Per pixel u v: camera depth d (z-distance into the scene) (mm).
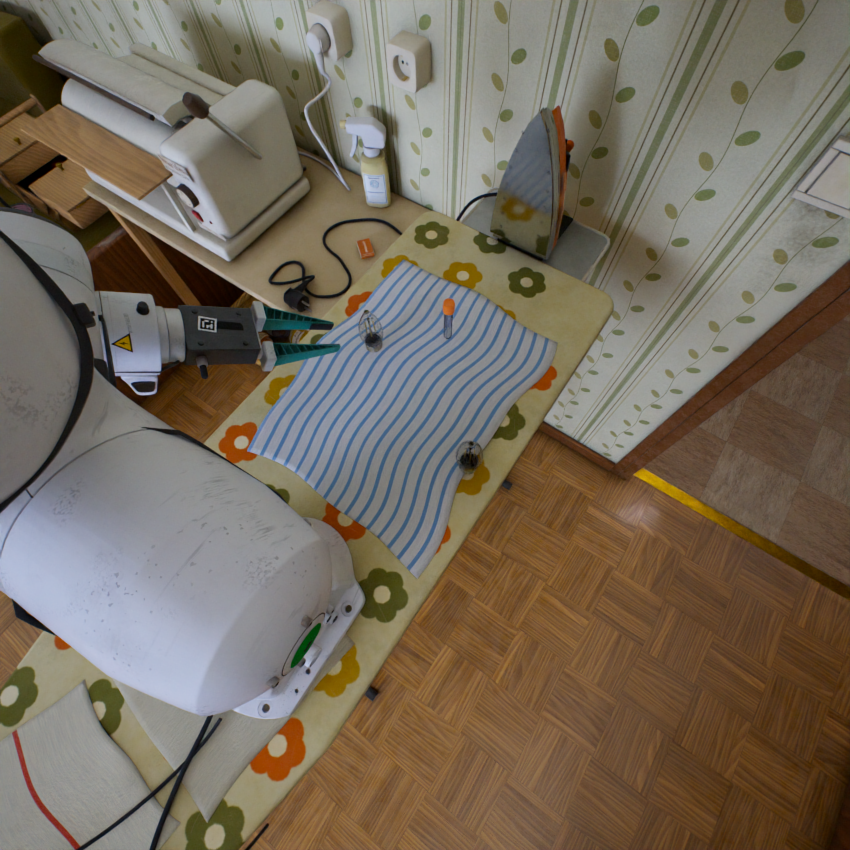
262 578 191
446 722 1232
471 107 790
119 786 470
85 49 891
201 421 1617
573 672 1274
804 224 633
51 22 1385
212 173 833
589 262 752
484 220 796
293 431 630
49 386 131
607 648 1296
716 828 1130
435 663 1291
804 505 1448
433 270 741
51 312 137
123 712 499
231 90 931
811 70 511
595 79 645
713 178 655
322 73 844
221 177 852
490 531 1438
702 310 834
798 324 739
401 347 682
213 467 227
